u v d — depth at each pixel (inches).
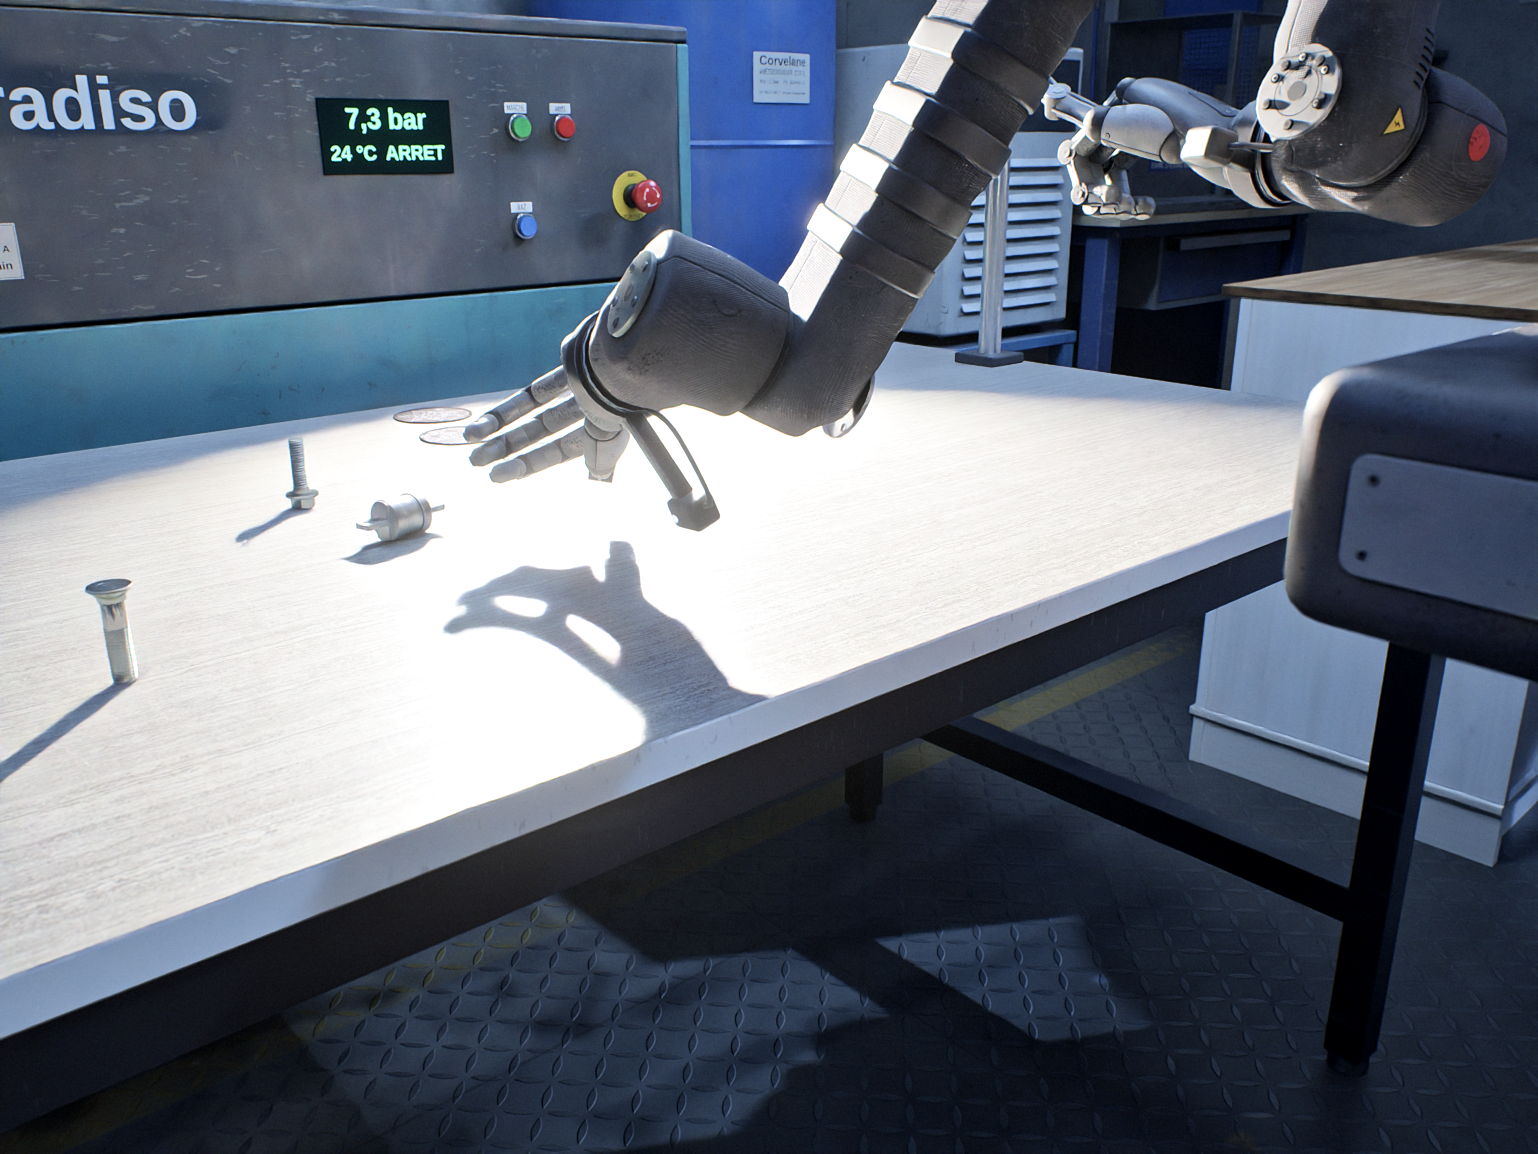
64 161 47.33
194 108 49.73
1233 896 68.18
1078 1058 56.18
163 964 17.71
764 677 25.42
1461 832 71.63
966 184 24.77
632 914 66.82
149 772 21.67
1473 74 153.18
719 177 76.41
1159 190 105.72
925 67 24.80
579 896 68.44
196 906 17.85
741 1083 54.77
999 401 52.40
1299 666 76.34
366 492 39.09
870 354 25.94
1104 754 84.04
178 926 17.73
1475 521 13.55
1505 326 64.31
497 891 21.75
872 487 39.40
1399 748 50.10
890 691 26.88
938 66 24.33
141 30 47.94
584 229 62.27
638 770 22.68
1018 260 91.22
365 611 29.11
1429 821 72.81
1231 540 35.07
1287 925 65.63
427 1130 52.24
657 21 73.40
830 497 38.31
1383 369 14.51
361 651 26.81
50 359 48.58
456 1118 52.87
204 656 26.59
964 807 77.42
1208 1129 52.11
